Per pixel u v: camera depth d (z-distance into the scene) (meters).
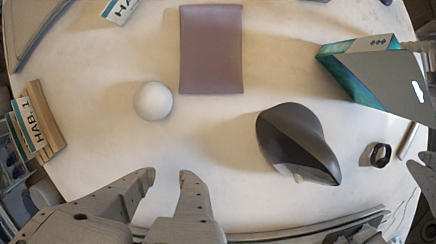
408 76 0.088
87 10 0.185
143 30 0.198
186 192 0.078
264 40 0.205
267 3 0.195
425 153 0.108
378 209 0.264
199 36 0.182
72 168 0.235
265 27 0.202
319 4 0.194
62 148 0.223
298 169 0.183
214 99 0.219
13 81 0.196
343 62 0.165
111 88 0.211
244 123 0.226
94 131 0.223
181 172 0.100
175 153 0.232
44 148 0.204
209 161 0.236
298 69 0.213
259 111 0.223
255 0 0.194
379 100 0.158
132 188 0.080
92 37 0.195
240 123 0.226
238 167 0.239
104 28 0.193
